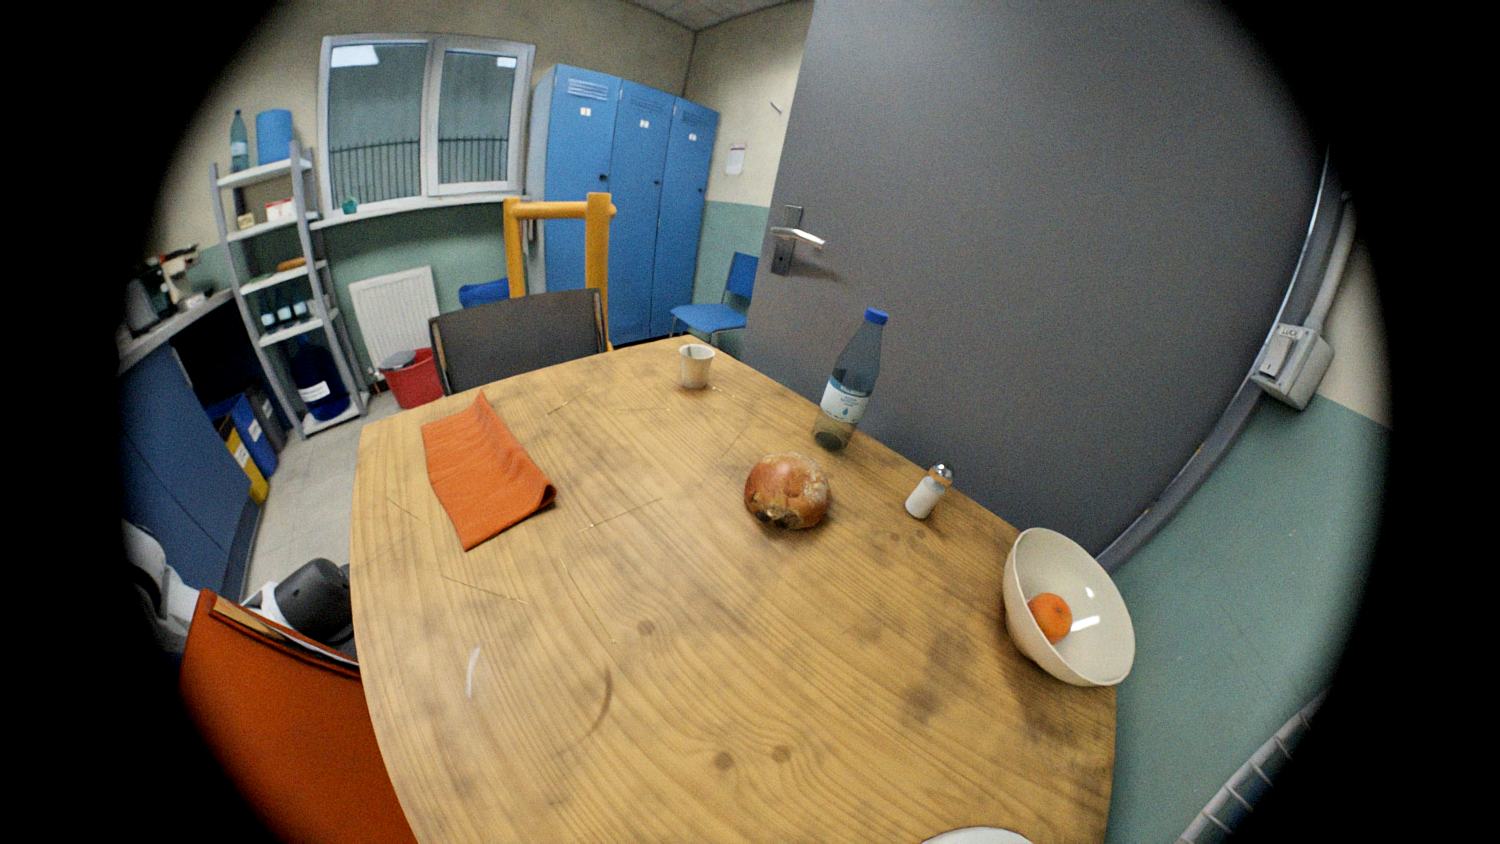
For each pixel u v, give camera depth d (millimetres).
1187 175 132
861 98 388
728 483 383
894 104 363
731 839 102
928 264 451
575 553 263
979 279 408
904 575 308
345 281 862
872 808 122
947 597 287
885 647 238
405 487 249
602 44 1123
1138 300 253
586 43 1062
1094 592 235
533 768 111
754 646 228
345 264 825
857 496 403
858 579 298
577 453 370
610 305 1891
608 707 164
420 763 77
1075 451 379
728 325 1694
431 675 131
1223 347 169
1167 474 268
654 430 438
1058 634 206
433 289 1263
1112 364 307
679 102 1377
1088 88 172
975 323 437
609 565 263
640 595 247
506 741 119
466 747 103
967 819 102
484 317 516
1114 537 348
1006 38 202
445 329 453
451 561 211
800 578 291
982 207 360
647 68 1416
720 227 1979
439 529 231
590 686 173
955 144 341
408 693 111
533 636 190
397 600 160
